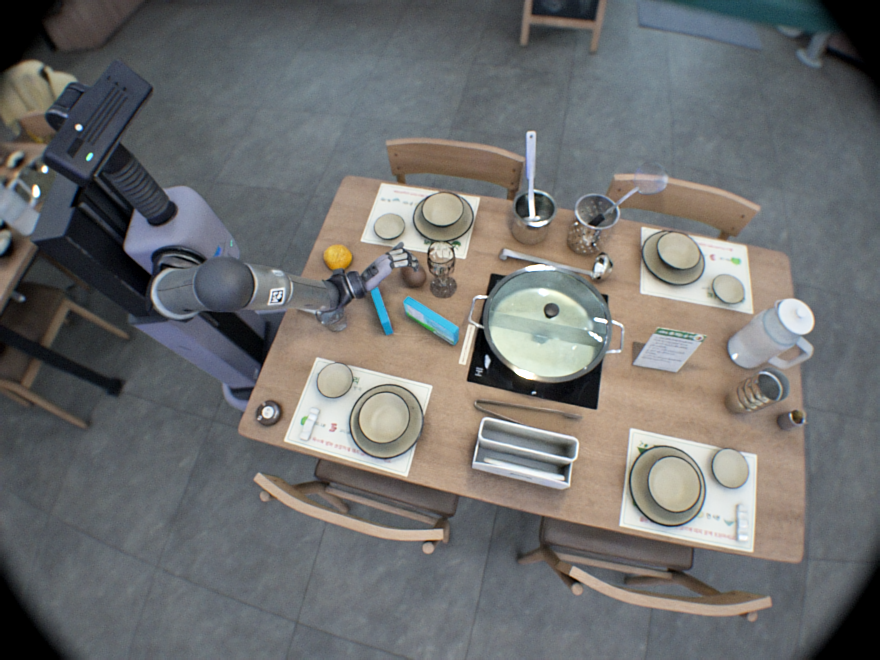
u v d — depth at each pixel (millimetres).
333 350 1076
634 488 890
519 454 912
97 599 1481
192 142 2469
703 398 977
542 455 859
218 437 1736
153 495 1648
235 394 1549
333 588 1490
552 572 1477
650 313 1072
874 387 1657
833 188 2106
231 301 652
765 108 2370
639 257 1140
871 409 1620
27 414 1813
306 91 2588
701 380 994
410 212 1239
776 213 2050
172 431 1755
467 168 1317
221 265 643
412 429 972
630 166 2208
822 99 2409
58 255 777
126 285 902
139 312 1012
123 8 3142
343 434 988
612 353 1035
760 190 2113
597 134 2312
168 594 1492
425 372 1040
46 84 1762
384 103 2496
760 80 2479
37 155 1481
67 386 1862
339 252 1153
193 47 2911
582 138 2304
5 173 1463
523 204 1158
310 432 986
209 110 2582
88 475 1688
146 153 2464
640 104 2401
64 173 596
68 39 2992
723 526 860
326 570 1516
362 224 1231
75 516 1618
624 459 933
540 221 1200
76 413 1806
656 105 2395
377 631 1426
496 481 930
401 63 2648
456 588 1473
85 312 1684
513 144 2307
